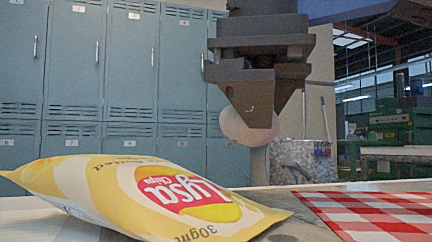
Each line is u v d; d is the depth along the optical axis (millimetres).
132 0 1735
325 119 2647
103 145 1620
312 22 223
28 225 185
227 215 159
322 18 216
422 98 4078
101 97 1636
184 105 1784
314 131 2668
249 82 190
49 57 1567
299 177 1489
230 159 1851
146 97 1716
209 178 1798
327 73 2766
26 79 1525
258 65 232
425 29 10787
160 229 121
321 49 2766
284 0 208
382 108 4608
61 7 1606
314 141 1479
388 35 11611
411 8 197
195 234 126
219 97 1860
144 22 1745
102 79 1645
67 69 1592
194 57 1828
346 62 14473
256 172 2454
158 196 148
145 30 1744
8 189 1462
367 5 201
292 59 208
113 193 144
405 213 210
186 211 143
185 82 1797
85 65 1623
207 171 1797
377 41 11405
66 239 159
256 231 152
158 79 1752
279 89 264
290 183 1511
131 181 156
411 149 1743
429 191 319
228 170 1841
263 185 2465
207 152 1806
